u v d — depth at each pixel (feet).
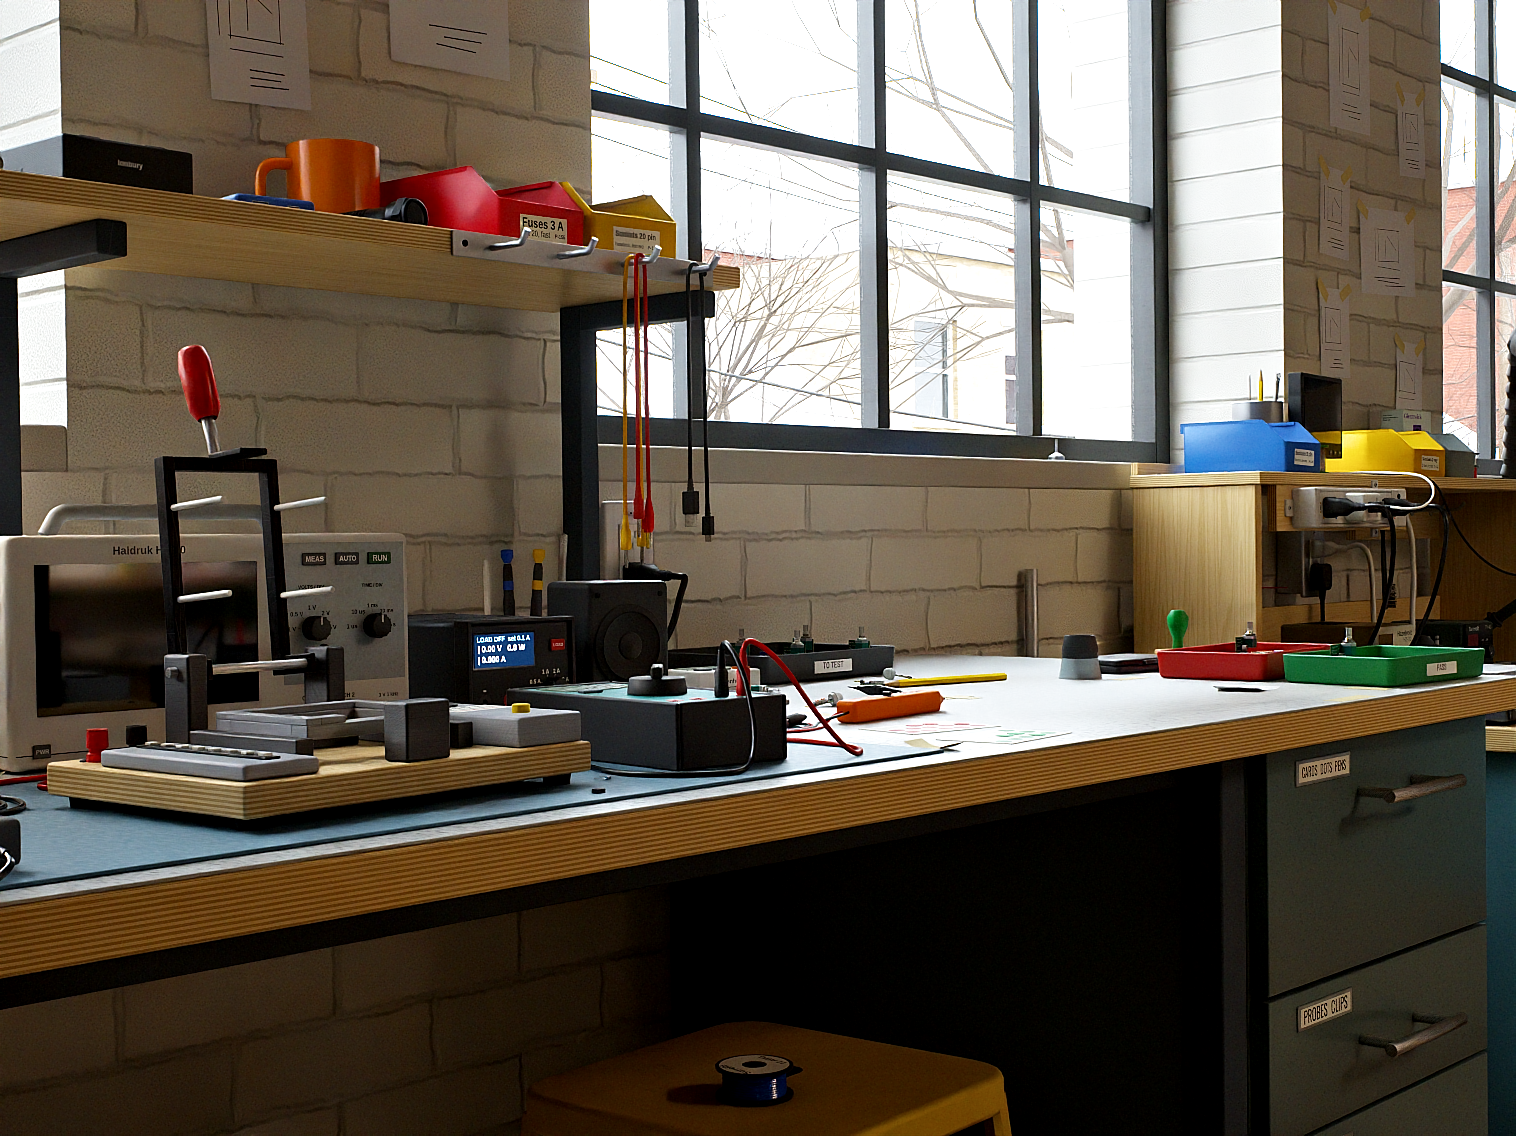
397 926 3.465
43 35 5.503
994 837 6.097
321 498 3.927
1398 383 11.469
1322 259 10.802
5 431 5.008
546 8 6.727
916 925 6.314
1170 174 10.928
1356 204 11.093
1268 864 5.474
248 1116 5.891
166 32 5.680
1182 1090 5.664
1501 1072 8.171
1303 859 5.620
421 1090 6.358
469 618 5.296
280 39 5.948
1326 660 6.220
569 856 3.452
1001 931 6.087
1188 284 10.867
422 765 3.543
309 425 6.039
